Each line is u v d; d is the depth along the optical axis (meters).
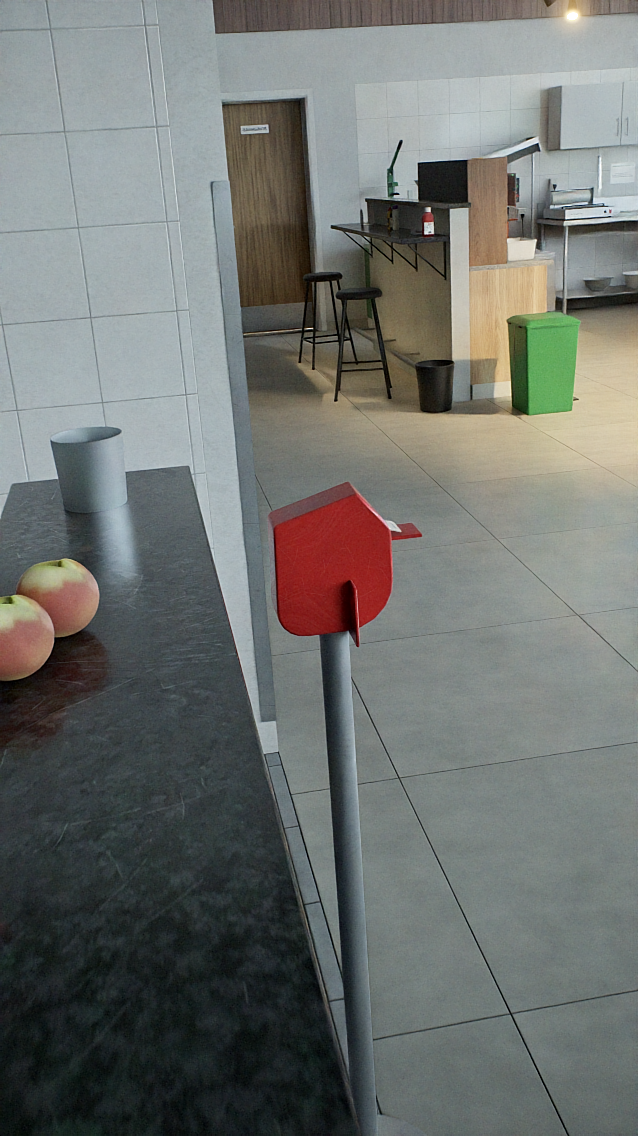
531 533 4.593
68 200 2.423
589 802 2.674
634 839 2.522
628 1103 1.834
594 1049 1.946
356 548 1.312
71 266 2.471
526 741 2.969
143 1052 0.512
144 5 2.323
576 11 8.585
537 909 2.309
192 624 0.993
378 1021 2.038
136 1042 0.518
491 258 6.912
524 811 2.654
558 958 2.167
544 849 2.505
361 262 10.497
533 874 2.421
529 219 10.656
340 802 1.446
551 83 10.265
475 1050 1.959
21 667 0.880
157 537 1.239
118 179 2.428
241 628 2.851
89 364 2.551
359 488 5.391
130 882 0.635
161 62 2.365
